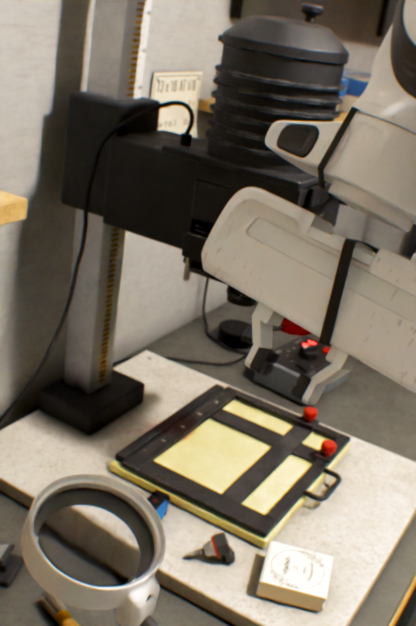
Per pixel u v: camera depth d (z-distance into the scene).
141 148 0.915
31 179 1.025
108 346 1.138
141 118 0.973
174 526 0.947
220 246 0.549
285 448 1.109
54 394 1.123
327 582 0.849
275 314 0.535
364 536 0.979
